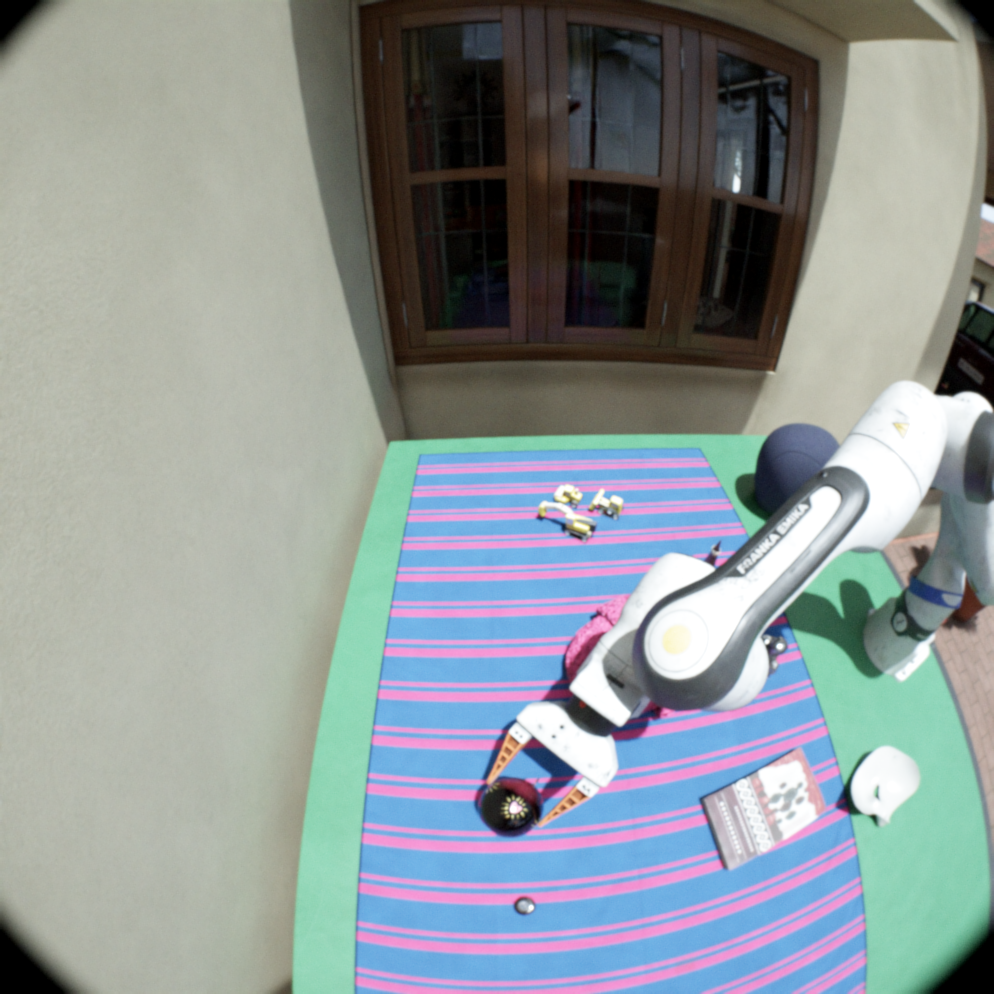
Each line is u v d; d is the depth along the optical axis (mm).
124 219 237
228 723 413
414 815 474
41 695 155
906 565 1556
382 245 1083
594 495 970
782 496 812
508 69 740
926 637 458
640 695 364
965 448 238
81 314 216
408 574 814
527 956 305
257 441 555
